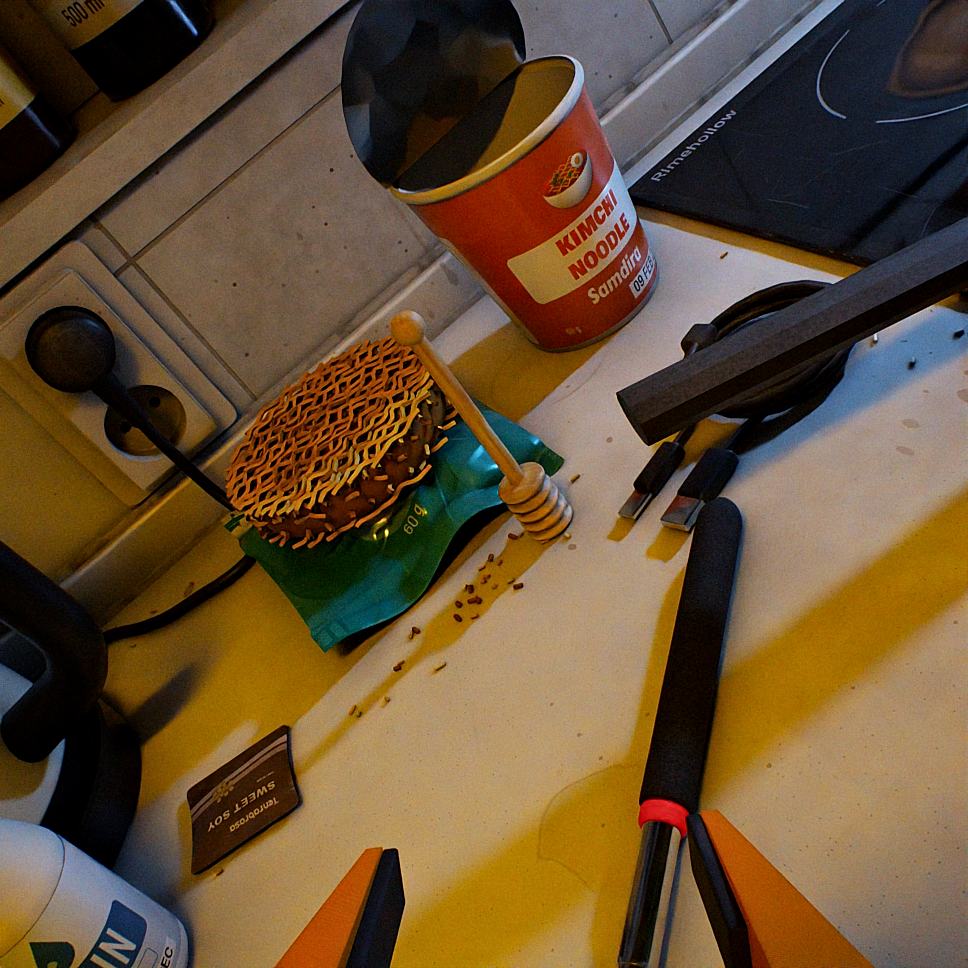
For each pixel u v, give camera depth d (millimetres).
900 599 346
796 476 405
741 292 501
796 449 415
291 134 570
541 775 375
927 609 339
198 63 539
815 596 364
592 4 612
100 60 560
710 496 416
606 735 371
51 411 562
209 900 419
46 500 584
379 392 500
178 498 603
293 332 607
